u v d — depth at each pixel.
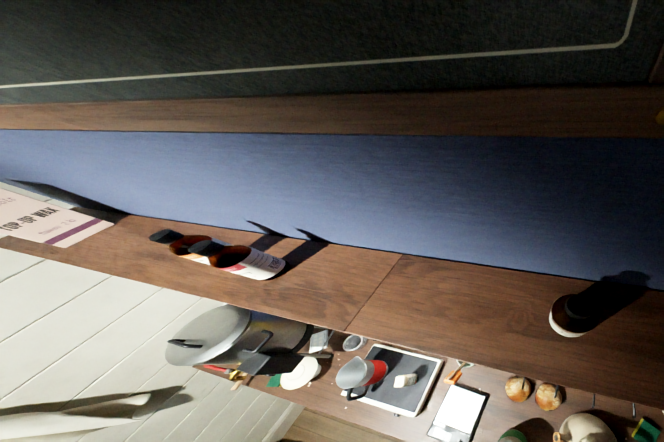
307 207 0.358
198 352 0.666
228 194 0.376
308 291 0.424
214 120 0.183
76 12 0.131
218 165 0.292
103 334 0.834
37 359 0.733
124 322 0.870
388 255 0.467
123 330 0.872
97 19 0.132
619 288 0.373
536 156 0.175
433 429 0.813
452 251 0.406
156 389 0.977
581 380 0.293
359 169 0.238
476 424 0.816
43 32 0.148
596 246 0.284
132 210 0.628
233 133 0.226
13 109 0.230
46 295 0.727
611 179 0.181
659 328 0.326
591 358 0.308
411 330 0.357
